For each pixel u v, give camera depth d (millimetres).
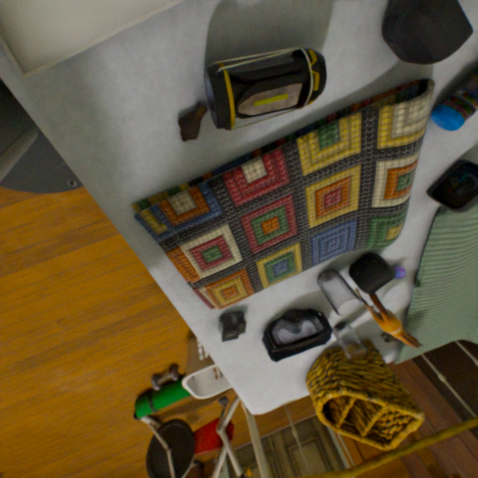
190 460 2102
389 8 366
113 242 1201
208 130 394
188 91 358
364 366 941
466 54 435
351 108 429
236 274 573
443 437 1094
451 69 444
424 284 827
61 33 232
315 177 472
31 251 1124
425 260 754
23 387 1651
